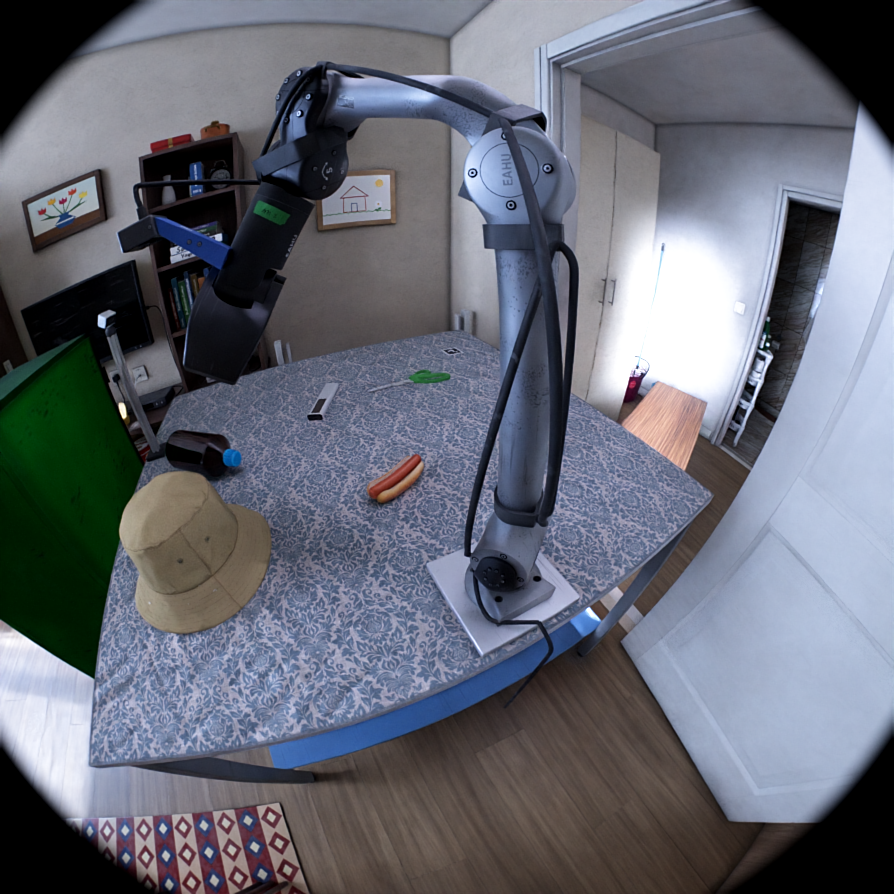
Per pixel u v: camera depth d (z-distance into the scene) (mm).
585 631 967
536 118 168
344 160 248
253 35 624
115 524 664
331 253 1470
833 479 365
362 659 355
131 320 1064
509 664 897
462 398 890
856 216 206
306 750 634
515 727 875
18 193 464
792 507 460
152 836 340
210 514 392
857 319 268
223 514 423
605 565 464
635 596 783
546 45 594
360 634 384
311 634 377
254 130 939
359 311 1706
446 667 351
